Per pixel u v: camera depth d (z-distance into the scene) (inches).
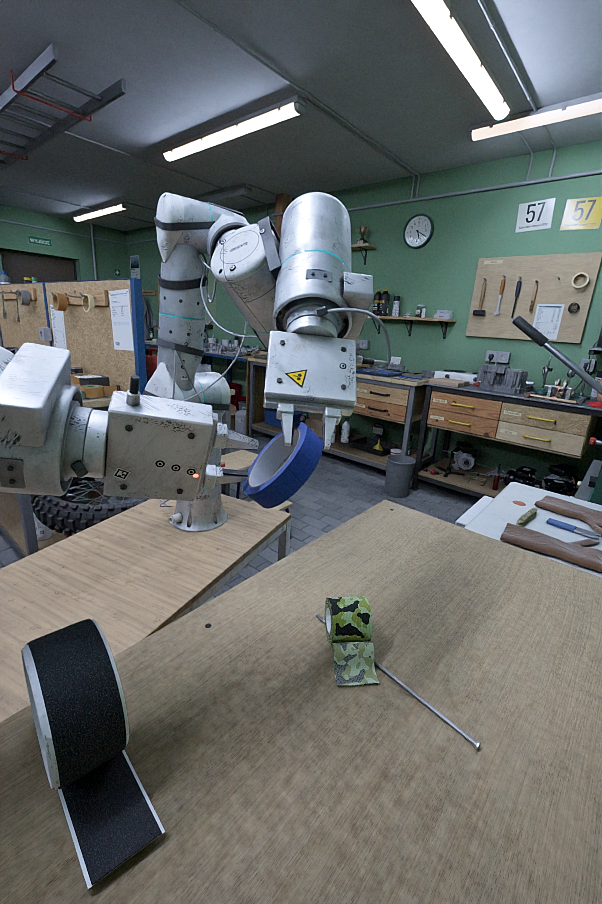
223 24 72.97
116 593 33.08
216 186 161.81
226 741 15.38
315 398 16.89
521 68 80.01
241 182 156.90
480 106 94.29
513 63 77.80
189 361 37.06
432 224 136.91
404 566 27.41
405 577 26.20
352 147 120.12
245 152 128.43
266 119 101.38
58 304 92.48
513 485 49.99
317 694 17.56
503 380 114.52
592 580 27.12
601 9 64.59
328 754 15.14
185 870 11.74
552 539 35.86
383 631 21.43
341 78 86.82
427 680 18.60
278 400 17.06
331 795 13.83
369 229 153.43
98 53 83.38
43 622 29.58
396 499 124.46
